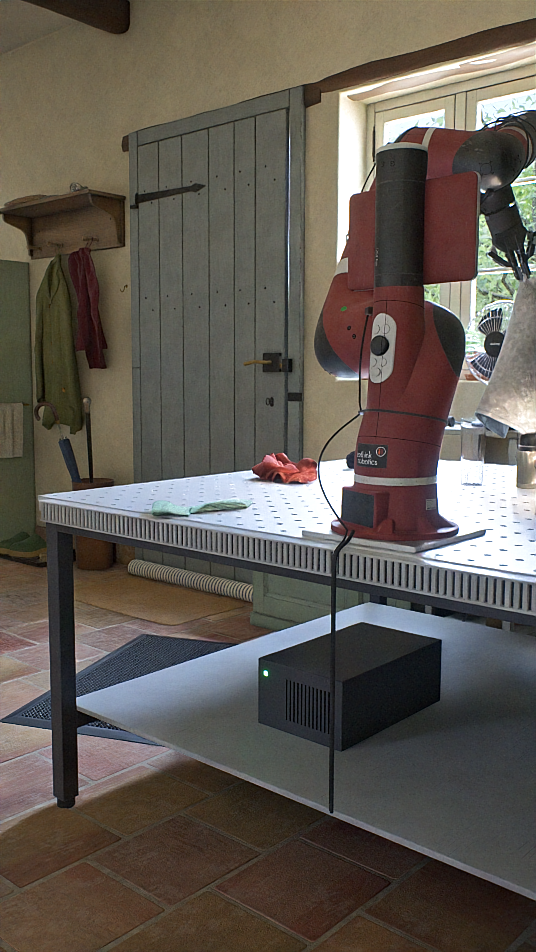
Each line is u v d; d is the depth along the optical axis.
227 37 3.798
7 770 2.196
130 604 3.747
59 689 1.967
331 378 3.583
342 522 1.396
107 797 2.057
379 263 1.403
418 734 1.843
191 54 3.948
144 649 3.135
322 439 3.641
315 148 3.538
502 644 2.458
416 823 1.478
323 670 1.805
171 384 4.162
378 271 1.406
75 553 4.782
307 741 1.807
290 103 3.564
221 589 3.902
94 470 4.678
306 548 1.409
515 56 3.026
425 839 1.428
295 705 1.825
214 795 2.071
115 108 4.320
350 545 1.383
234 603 3.771
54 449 4.903
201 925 1.580
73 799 2.015
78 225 4.557
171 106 4.060
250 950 1.512
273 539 1.449
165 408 4.205
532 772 1.669
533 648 2.423
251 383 3.823
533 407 2.051
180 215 4.025
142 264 4.226
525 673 2.220
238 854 1.814
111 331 4.486
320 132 3.515
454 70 3.168
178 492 1.992
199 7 3.891
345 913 1.616
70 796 2.007
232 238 3.824
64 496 1.923
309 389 3.664
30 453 5.011
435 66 3.156
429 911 1.624
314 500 1.871
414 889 1.693
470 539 1.434
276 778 1.641
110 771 2.192
